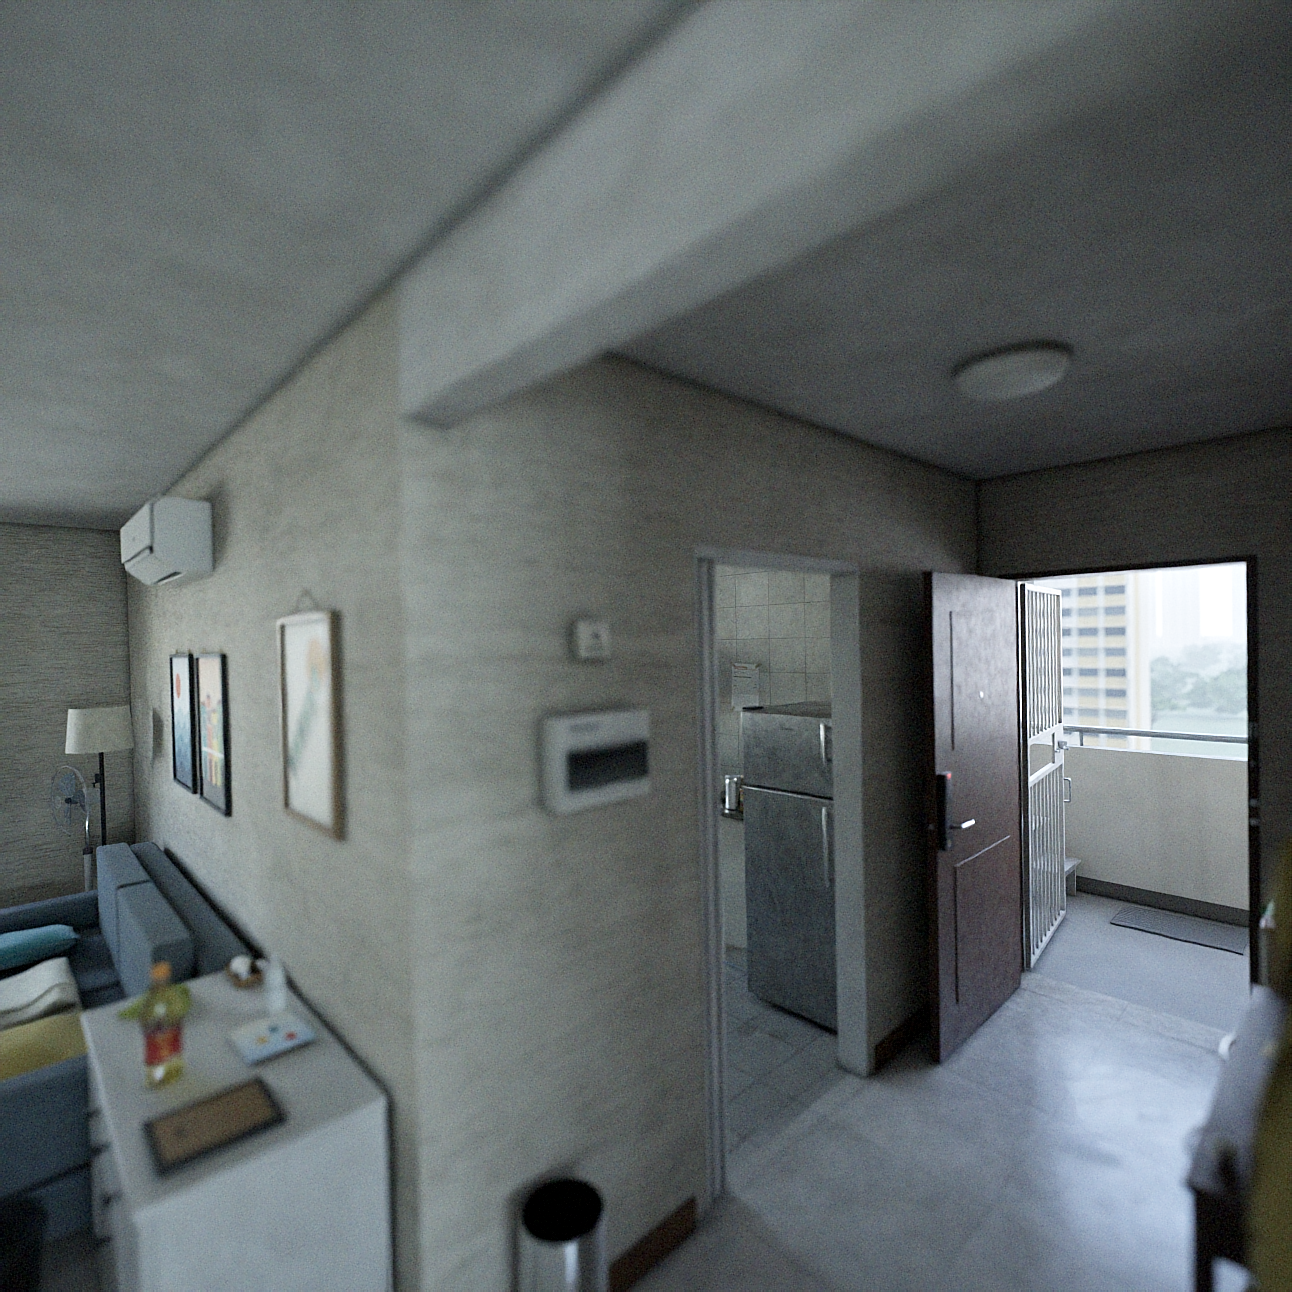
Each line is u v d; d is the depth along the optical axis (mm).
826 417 2531
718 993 2257
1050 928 4111
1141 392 2340
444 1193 1572
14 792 4199
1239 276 1582
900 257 1470
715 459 2221
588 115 1019
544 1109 1759
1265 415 2625
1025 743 3672
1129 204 1305
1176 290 1640
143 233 1326
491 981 1657
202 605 2960
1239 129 1115
